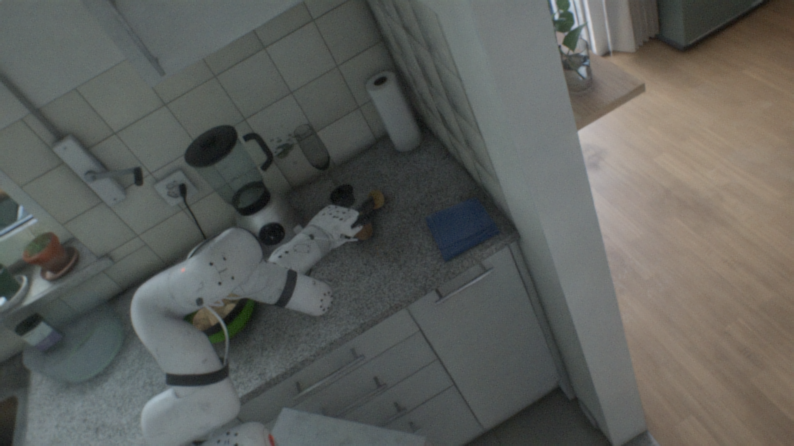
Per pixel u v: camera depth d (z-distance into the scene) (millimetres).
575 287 1397
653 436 1932
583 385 1838
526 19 963
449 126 1563
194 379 991
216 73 1639
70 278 1793
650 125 2851
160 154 1705
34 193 1636
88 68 1516
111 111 1593
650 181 2627
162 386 1562
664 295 2245
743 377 1953
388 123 1787
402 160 1834
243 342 1564
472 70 1090
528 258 1552
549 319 1756
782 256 2181
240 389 1462
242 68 1657
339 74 1771
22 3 1391
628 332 2198
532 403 2149
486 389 1881
